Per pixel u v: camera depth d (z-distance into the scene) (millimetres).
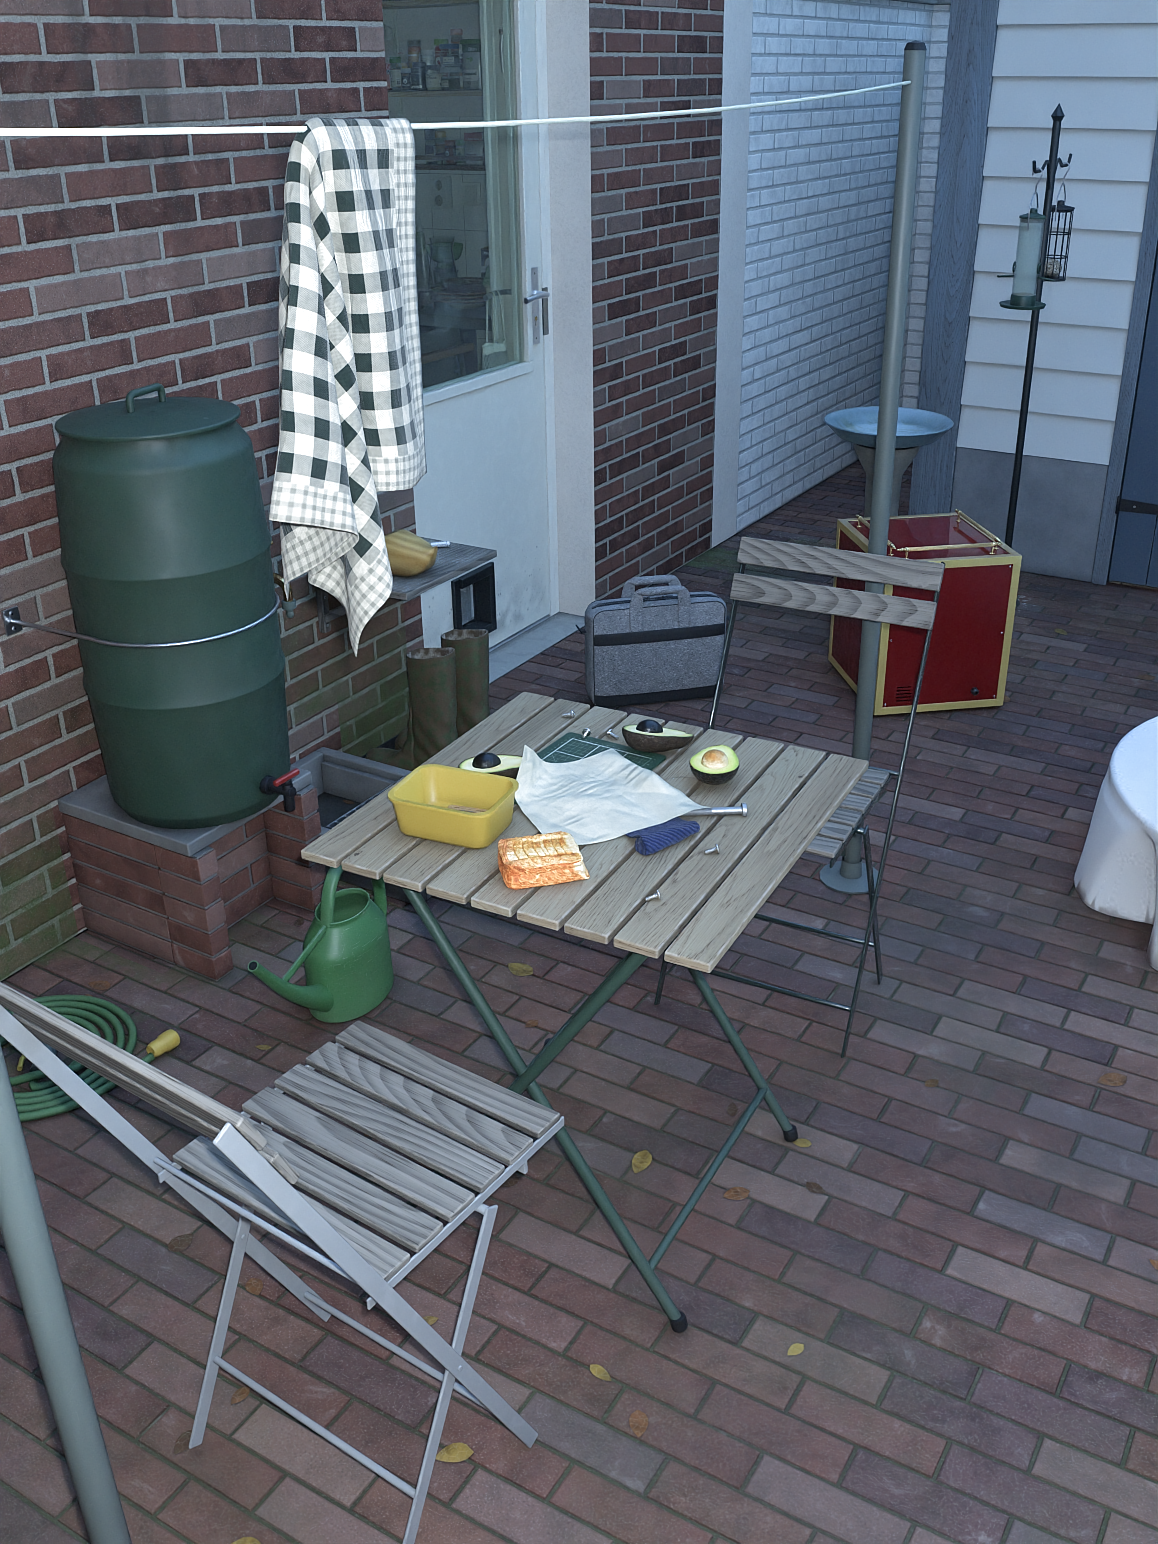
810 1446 1849
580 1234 2203
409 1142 1683
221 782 2693
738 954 2889
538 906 1756
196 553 2489
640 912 1739
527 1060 2591
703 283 4782
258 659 2660
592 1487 1801
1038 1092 2487
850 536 3980
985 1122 2417
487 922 3012
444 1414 1651
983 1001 2730
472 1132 1697
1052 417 4765
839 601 2580
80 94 2532
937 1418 1884
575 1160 1978
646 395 4612
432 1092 1765
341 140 1243
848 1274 2118
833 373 5976
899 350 2617
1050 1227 2193
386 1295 1467
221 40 2781
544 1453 1847
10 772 2744
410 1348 2006
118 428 2423
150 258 2757
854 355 6141
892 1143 2374
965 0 4373
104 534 2456
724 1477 1810
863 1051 2598
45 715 2788
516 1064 1955
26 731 2756
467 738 2200
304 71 2993
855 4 5348
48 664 2767
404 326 1364
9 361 2535
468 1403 1922
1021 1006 2713
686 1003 2747
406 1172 1637
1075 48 4278
